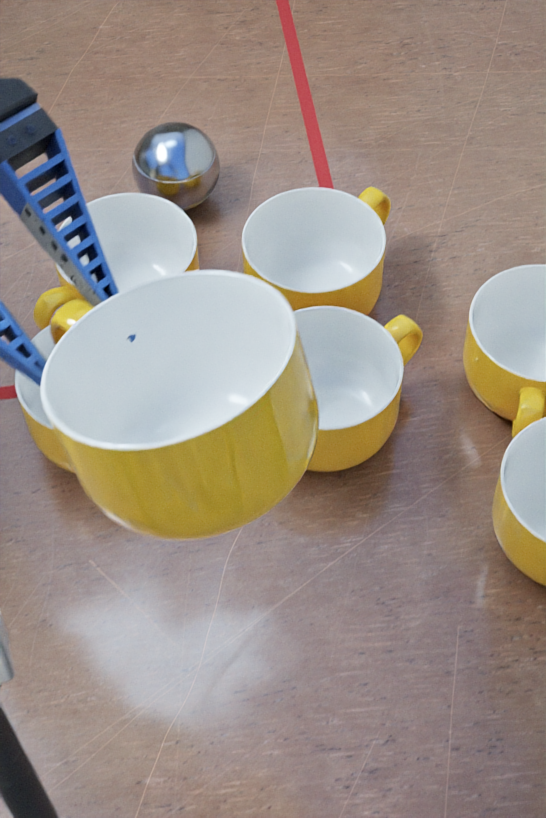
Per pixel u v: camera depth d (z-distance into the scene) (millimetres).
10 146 537
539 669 782
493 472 870
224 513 482
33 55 1155
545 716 764
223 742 758
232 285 525
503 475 783
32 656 794
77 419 527
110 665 790
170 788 742
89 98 1117
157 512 480
